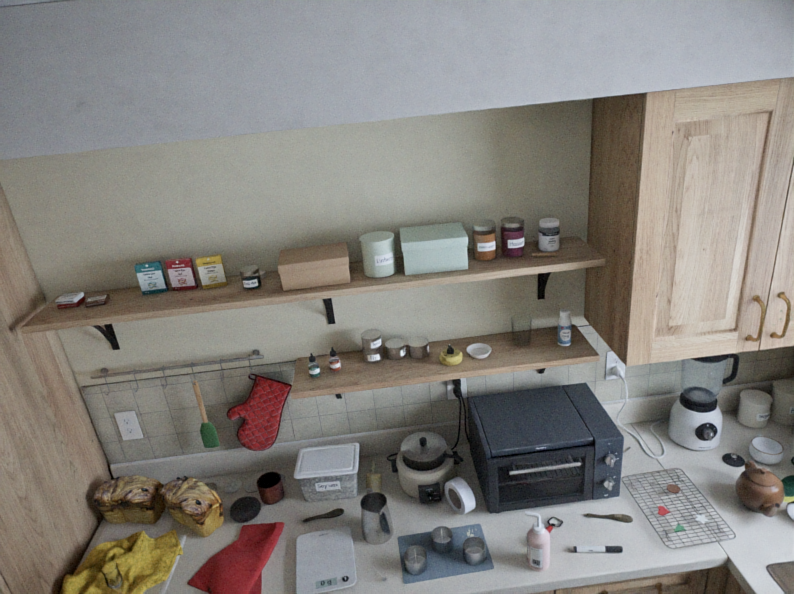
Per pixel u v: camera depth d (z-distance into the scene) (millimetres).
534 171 1742
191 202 1692
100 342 1847
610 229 1650
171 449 2023
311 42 1229
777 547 1589
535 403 1885
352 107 1289
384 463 2056
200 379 1920
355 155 1678
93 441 1954
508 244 1686
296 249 1714
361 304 1871
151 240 1728
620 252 1600
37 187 1639
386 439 2070
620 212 1570
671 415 2012
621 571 1568
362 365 1840
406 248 1622
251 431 1948
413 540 1725
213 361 1865
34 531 1592
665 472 1890
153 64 1220
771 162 1445
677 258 1532
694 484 1806
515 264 1658
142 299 1674
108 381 1906
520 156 1720
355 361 1867
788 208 1499
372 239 1636
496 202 1771
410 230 1717
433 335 1939
